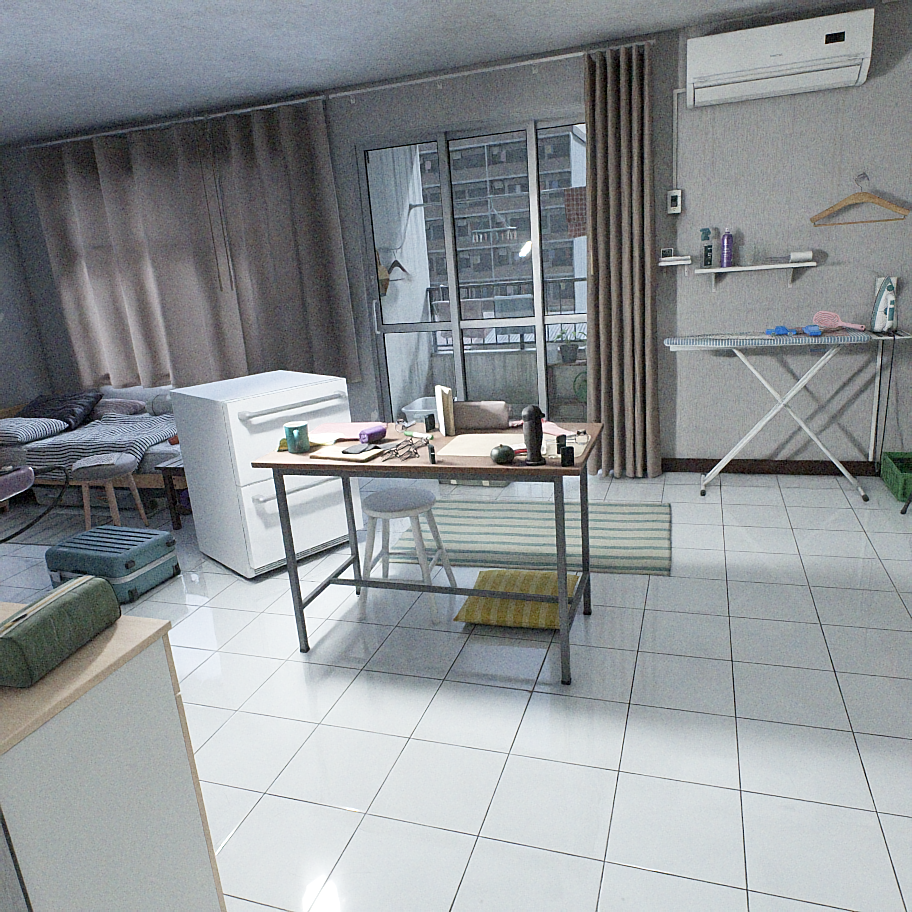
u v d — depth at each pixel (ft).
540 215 13.748
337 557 11.169
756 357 12.888
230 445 9.834
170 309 15.960
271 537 10.370
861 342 11.089
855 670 7.301
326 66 12.386
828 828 5.418
